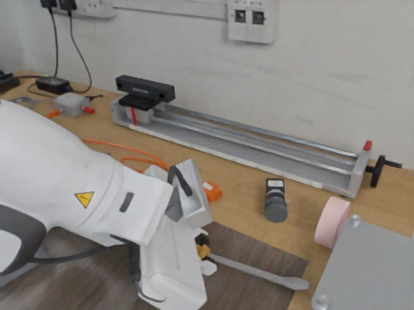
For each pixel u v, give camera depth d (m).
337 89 0.634
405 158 0.634
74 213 0.323
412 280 0.350
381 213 0.535
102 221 0.332
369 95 0.609
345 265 0.368
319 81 0.644
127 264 0.472
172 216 0.396
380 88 0.593
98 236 0.340
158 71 0.849
